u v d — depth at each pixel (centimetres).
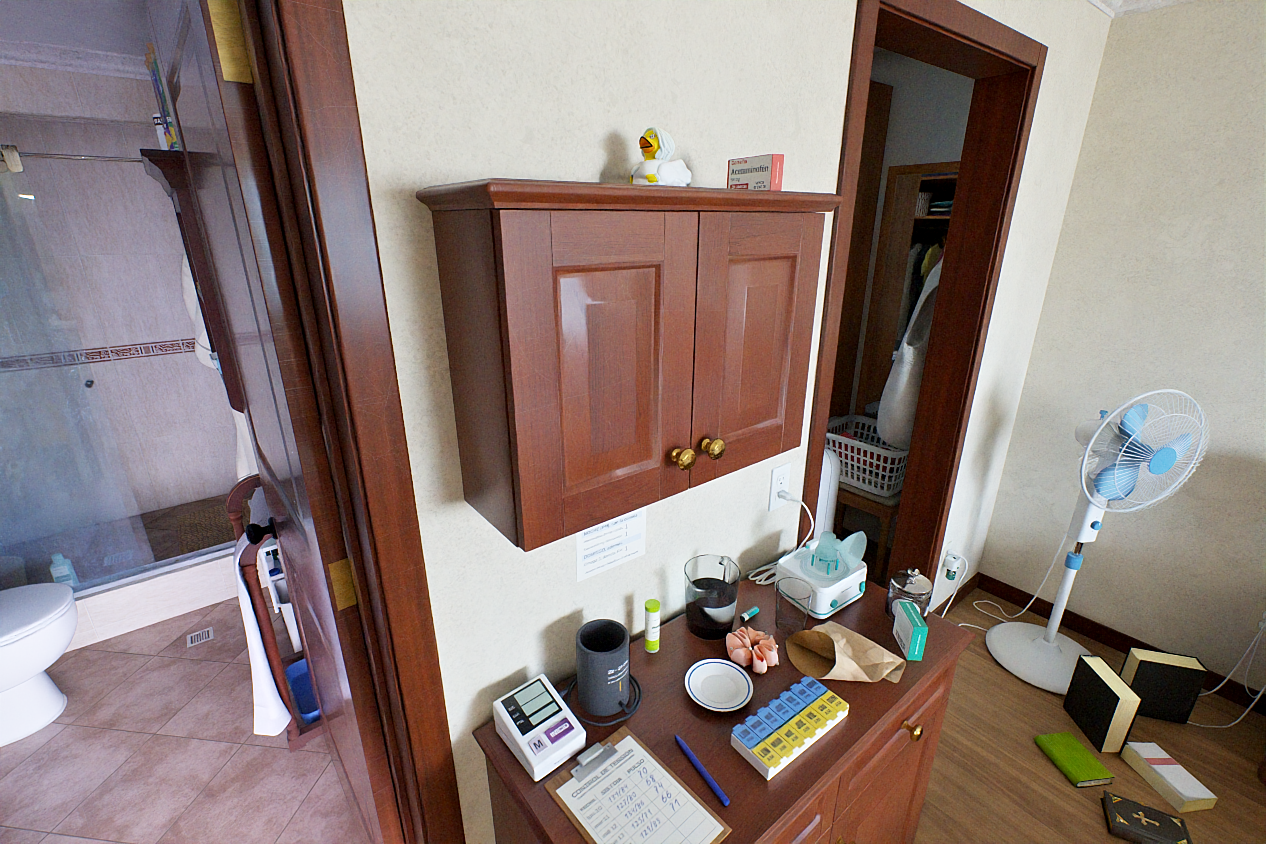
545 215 60.9
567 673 109.6
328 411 77.3
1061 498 231.7
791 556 131.8
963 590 253.8
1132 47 188.0
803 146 111.8
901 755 113.5
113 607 233.9
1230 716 196.3
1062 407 224.8
